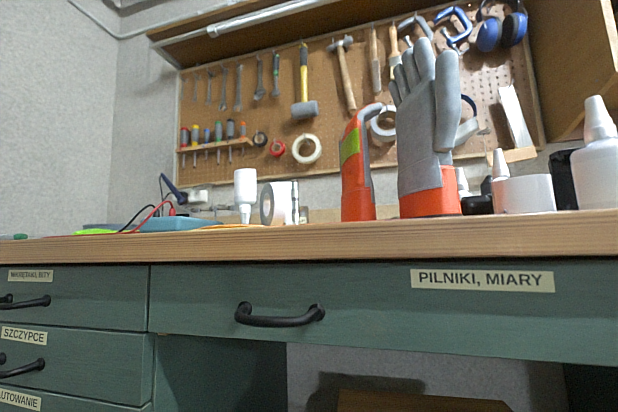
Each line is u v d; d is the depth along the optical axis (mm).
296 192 425
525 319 229
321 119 940
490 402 442
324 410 841
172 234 307
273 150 939
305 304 284
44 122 988
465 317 241
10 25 908
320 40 980
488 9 829
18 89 918
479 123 796
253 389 624
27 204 922
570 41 655
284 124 979
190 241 299
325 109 941
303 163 903
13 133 897
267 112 1005
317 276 284
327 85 950
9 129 888
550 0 711
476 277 242
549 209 269
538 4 757
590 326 216
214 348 480
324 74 959
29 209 927
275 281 296
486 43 757
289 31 985
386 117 844
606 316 214
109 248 331
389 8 902
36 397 373
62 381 364
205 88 1103
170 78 1197
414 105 354
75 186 1081
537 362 707
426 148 327
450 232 227
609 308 214
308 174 926
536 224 210
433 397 461
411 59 362
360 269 272
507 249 214
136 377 331
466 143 799
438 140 307
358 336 265
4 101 880
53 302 387
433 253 228
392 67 851
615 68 547
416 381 780
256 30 975
